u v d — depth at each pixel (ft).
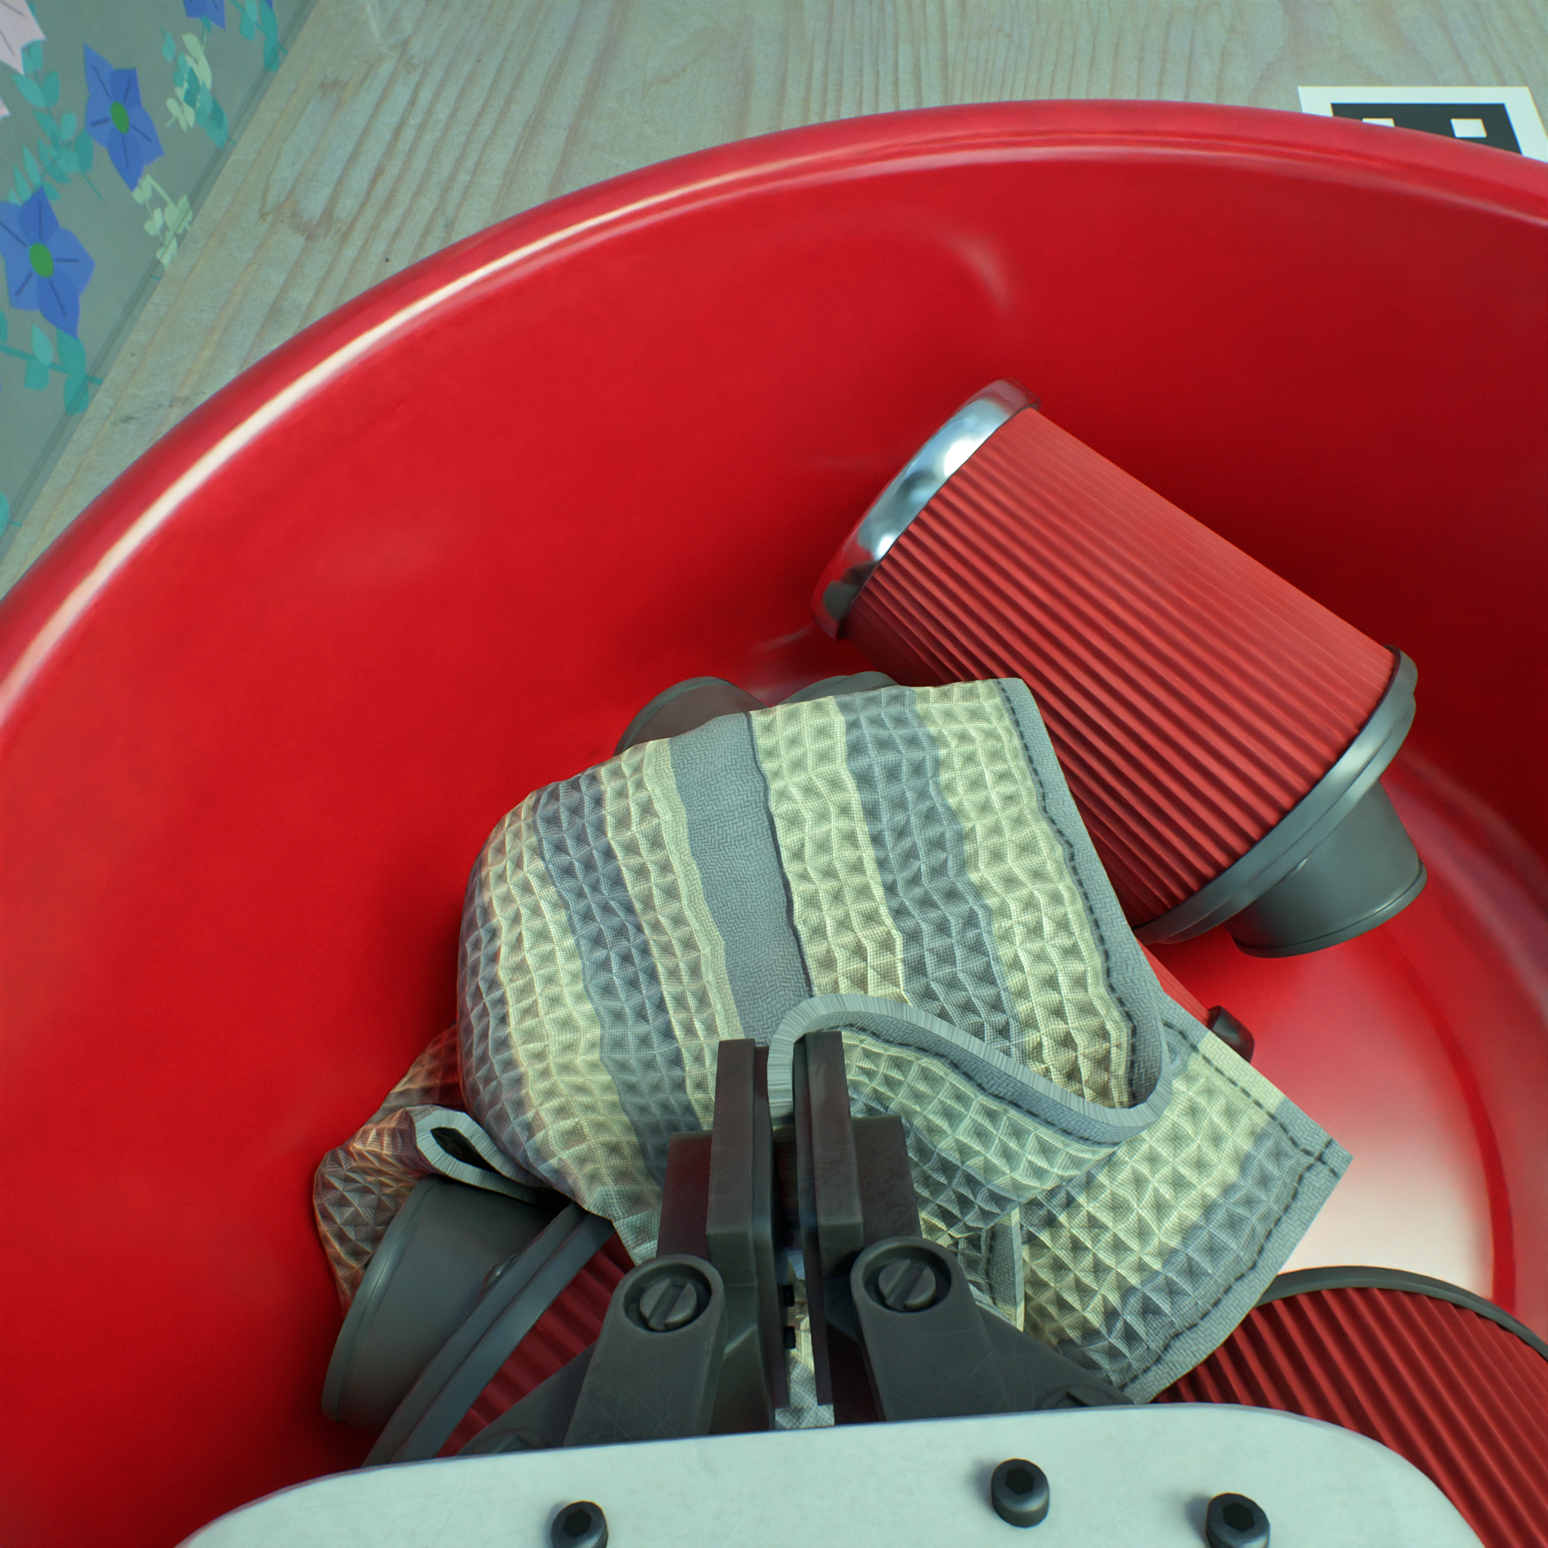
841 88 1.589
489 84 1.636
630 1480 0.275
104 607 0.626
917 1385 0.348
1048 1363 0.373
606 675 1.018
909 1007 0.552
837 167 0.775
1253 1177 0.628
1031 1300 0.663
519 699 0.956
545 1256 0.611
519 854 0.750
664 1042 0.710
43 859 0.608
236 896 0.748
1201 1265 0.617
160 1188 0.668
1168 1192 0.624
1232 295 0.832
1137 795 0.761
